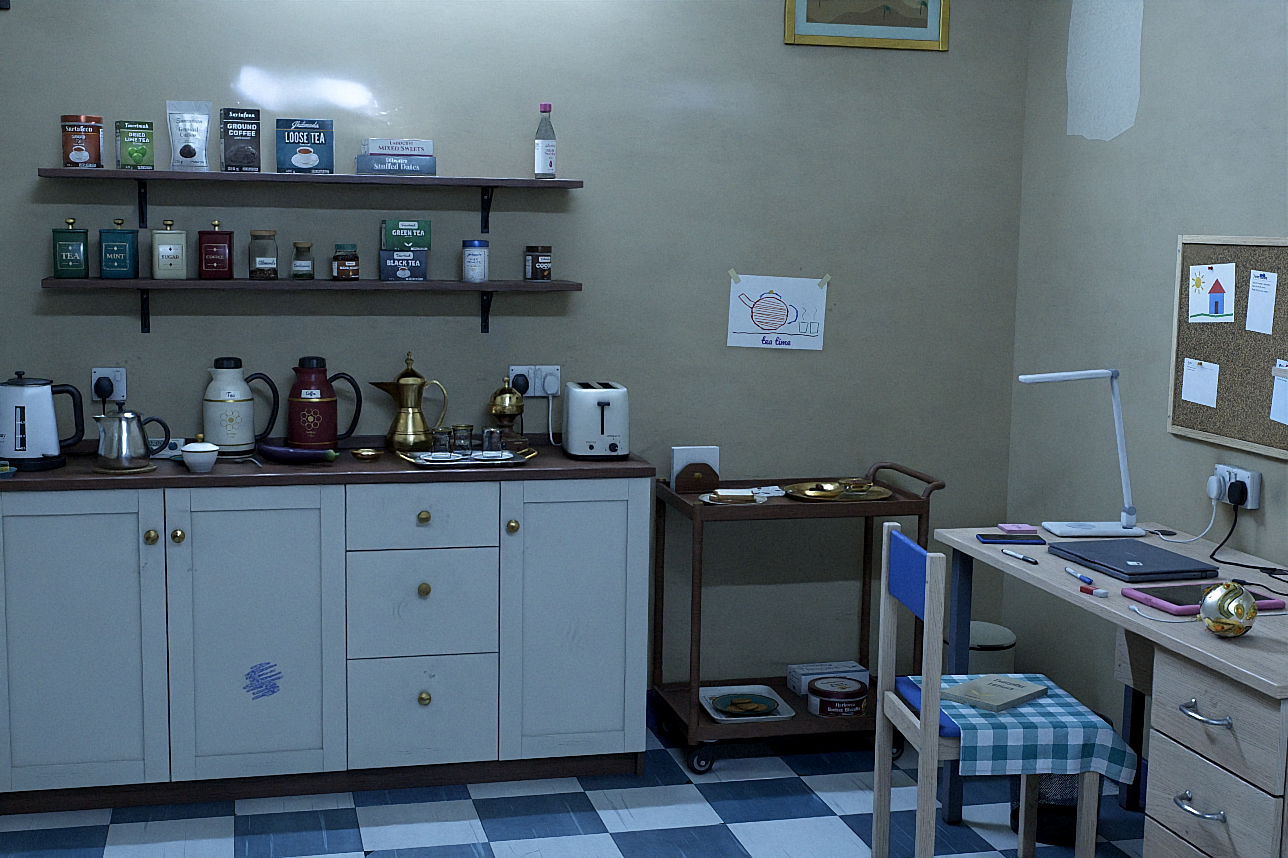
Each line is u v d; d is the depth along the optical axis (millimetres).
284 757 4178
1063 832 3986
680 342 4759
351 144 4462
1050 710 3580
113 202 4333
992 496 5064
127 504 4004
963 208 4918
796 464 4894
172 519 4034
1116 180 4418
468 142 4537
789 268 4810
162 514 4027
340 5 4408
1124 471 4037
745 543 4887
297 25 4388
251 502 4076
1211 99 3982
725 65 4685
